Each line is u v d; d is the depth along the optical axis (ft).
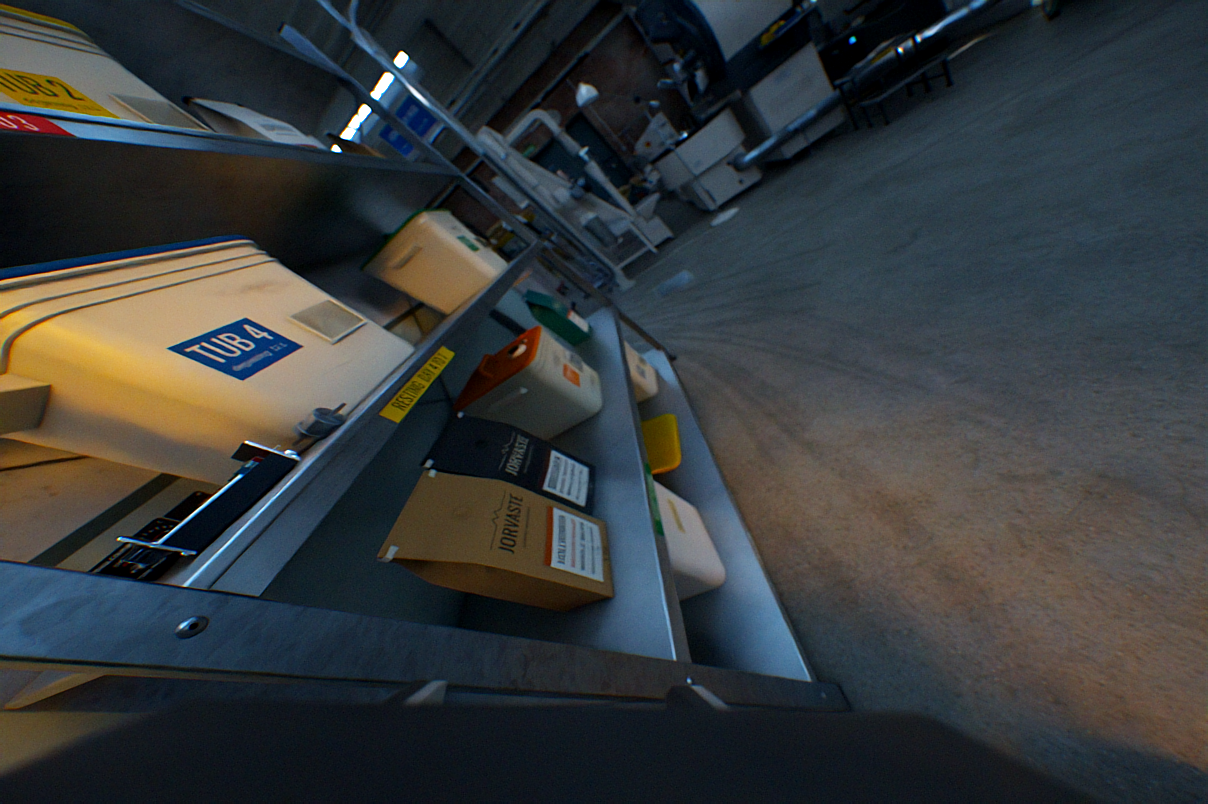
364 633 0.682
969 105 6.022
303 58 2.748
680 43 8.747
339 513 2.030
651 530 1.690
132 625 0.507
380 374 1.481
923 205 4.732
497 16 16.203
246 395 1.076
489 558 1.250
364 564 1.948
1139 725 1.391
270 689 1.338
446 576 1.320
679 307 7.169
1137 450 1.932
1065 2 6.382
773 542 2.726
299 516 0.745
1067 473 2.030
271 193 1.901
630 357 4.597
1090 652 1.571
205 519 0.802
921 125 6.584
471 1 14.100
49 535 1.308
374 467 2.361
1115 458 1.959
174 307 1.065
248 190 1.752
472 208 30.873
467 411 2.708
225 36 2.279
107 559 0.974
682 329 6.357
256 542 0.670
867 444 2.843
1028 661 1.650
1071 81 4.770
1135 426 2.004
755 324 5.067
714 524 2.750
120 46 1.950
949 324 3.190
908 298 3.704
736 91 8.497
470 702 1.595
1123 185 3.160
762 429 3.598
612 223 10.580
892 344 3.402
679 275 8.614
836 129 9.185
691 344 5.760
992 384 2.612
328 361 1.337
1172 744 1.329
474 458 1.726
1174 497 1.742
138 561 0.733
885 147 6.833
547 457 2.023
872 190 5.887
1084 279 2.766
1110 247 2.826
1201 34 3.949
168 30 2.041
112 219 1.352
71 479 1.431
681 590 2.317
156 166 1.292
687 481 3.232
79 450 1.192
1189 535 1.637
